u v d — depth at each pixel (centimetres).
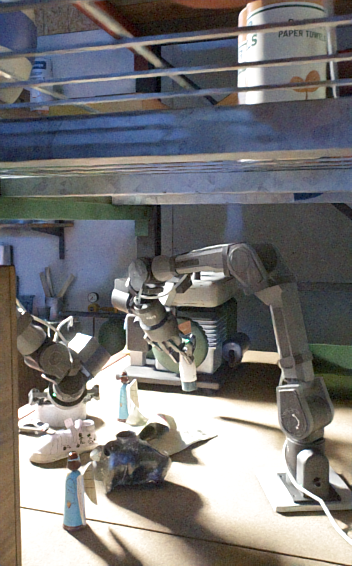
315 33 83.3
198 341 149.5
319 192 104.3
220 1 26.5
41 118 50.0
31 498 93.5
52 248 311.3
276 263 100.9
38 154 50.4
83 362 103.8
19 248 317.7
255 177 104.1
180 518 87.2
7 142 51.3
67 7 297.0
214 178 106.4
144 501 92.5
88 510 89.6
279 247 273.1
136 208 193.2
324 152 44.1
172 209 288.2
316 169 100.8
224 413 134.9
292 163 99.8
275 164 96.7
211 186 106.7
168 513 88.7
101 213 165.9
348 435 121.0
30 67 74.4
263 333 278.9
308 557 77.2
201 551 78.5
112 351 279.2
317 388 96.9
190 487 97.4
